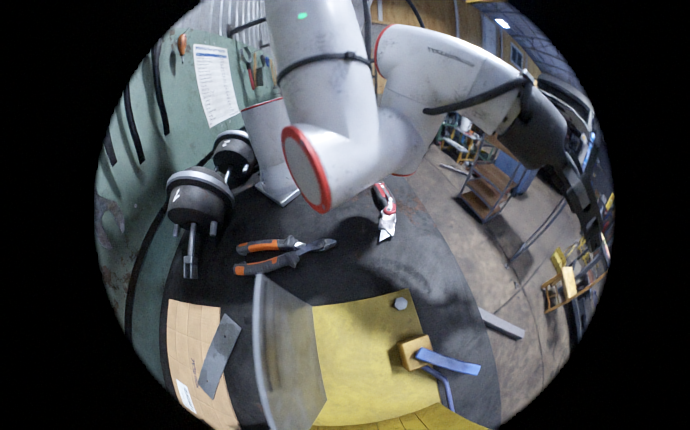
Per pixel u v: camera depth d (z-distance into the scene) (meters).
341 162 0.096
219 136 0.321
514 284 0.805
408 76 0.099
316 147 0.086
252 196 0.372
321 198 0.110
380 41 0.086
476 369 0.070
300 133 0.085
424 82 0.096
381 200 0.314
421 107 0.117
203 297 0.171
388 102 0.134
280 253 0.252
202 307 0.154
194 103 0.252
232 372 0.091
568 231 0.930
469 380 0.081
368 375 0.115
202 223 0.225
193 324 0.124
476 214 1.400
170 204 0.150
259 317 0.067
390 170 0.140
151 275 0.117
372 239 0.270
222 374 0.079
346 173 0.101
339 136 0.094
